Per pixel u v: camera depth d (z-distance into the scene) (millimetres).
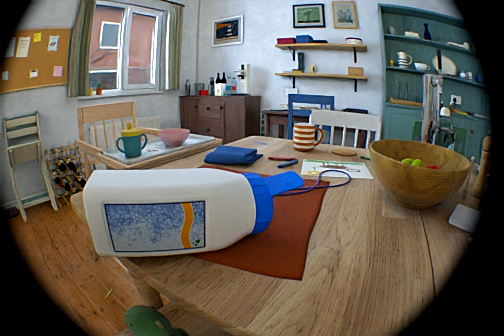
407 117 1730
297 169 659
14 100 1218
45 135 1600
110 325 618
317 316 176
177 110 3222
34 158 1383
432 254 217
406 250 251
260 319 180
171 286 224
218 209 280
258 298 213
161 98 2940
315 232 345
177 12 2730
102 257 1112
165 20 2750
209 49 3271
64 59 1663
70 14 1573
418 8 1689
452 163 378
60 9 1440
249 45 2935
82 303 682
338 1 2202
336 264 260
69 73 1662
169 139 855
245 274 256
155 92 2798
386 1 1901
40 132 1543
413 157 498
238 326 171
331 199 461
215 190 279
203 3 3194
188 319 415
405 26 1833
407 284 182
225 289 228
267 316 184
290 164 700
